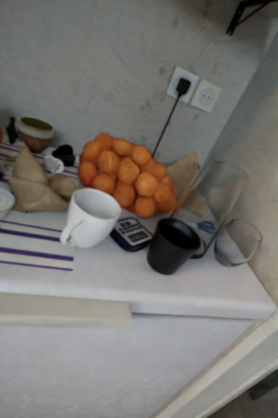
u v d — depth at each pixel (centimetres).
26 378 49.2
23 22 61.0
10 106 71.5
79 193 41.2
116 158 56.8
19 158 45.8
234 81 78.8
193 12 66.0
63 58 66.9
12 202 41.1
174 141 87.5
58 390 55.7
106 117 78.3
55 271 36.4
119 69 70.9
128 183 56.8
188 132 86.4
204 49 71.8
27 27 61.7
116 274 40.6
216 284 48.7
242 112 79.6
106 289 37.5
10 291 32.5
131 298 38.7
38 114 74.2
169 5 64.2
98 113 77.1
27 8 59.6
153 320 44.5
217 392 74.8
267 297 51.7
